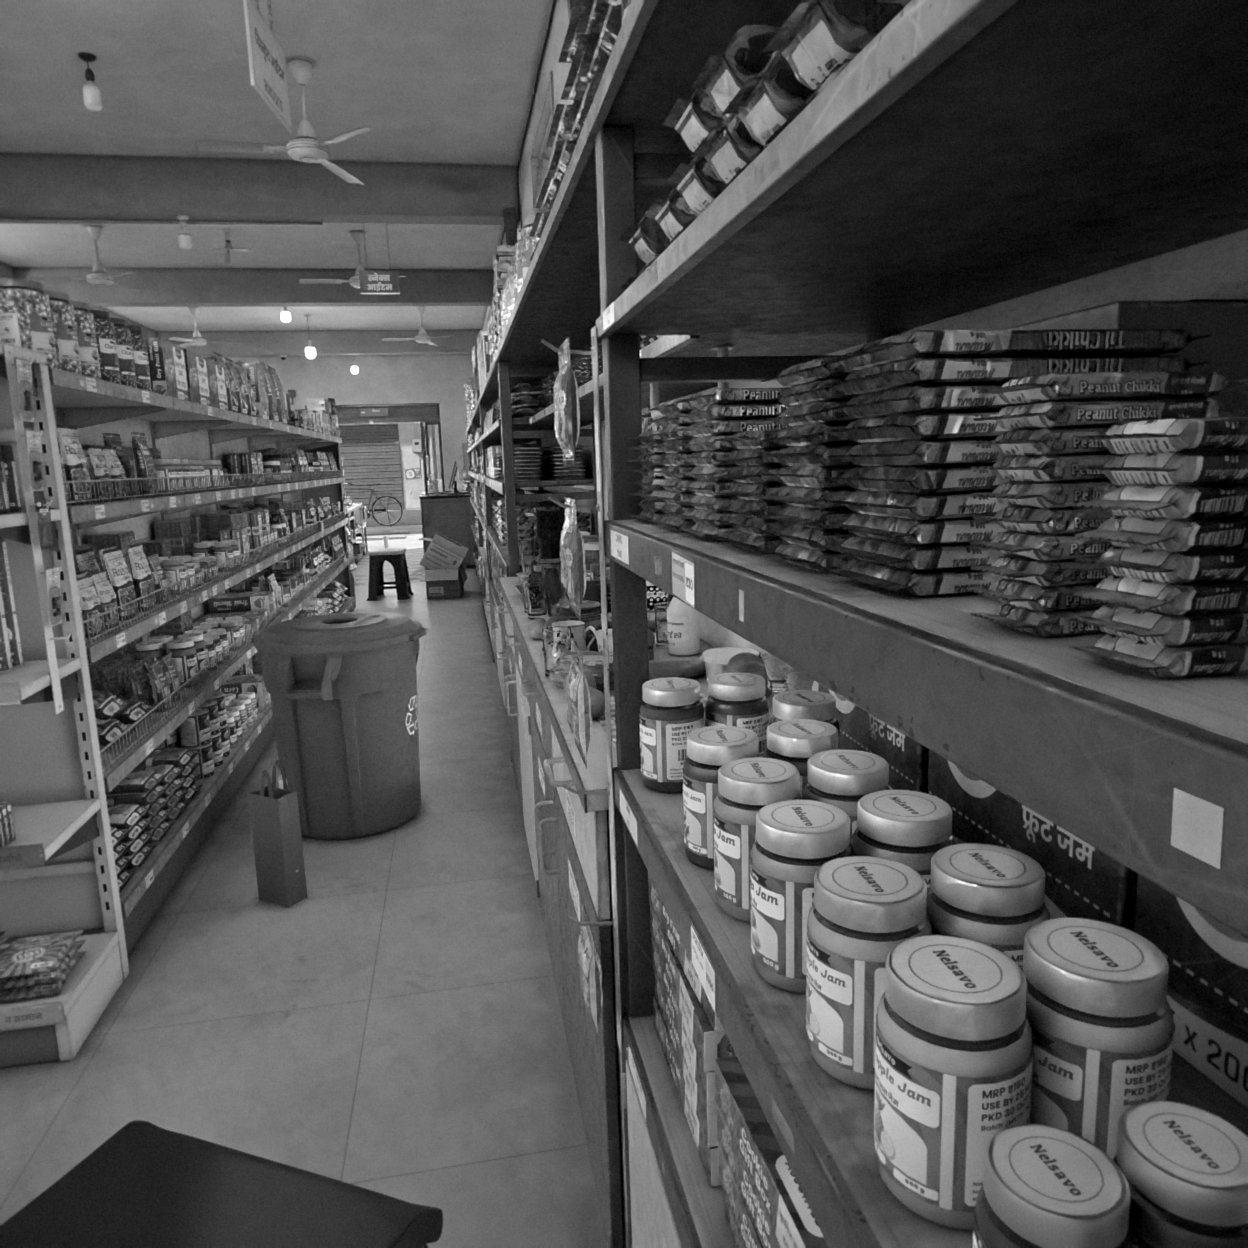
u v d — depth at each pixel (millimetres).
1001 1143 404
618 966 1225
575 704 1127
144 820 2718
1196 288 701
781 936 668
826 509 566
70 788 2303
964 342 437
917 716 370
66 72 4648
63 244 8073
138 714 2805
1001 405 445
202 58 4540
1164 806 241
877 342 471
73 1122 1861
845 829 665
